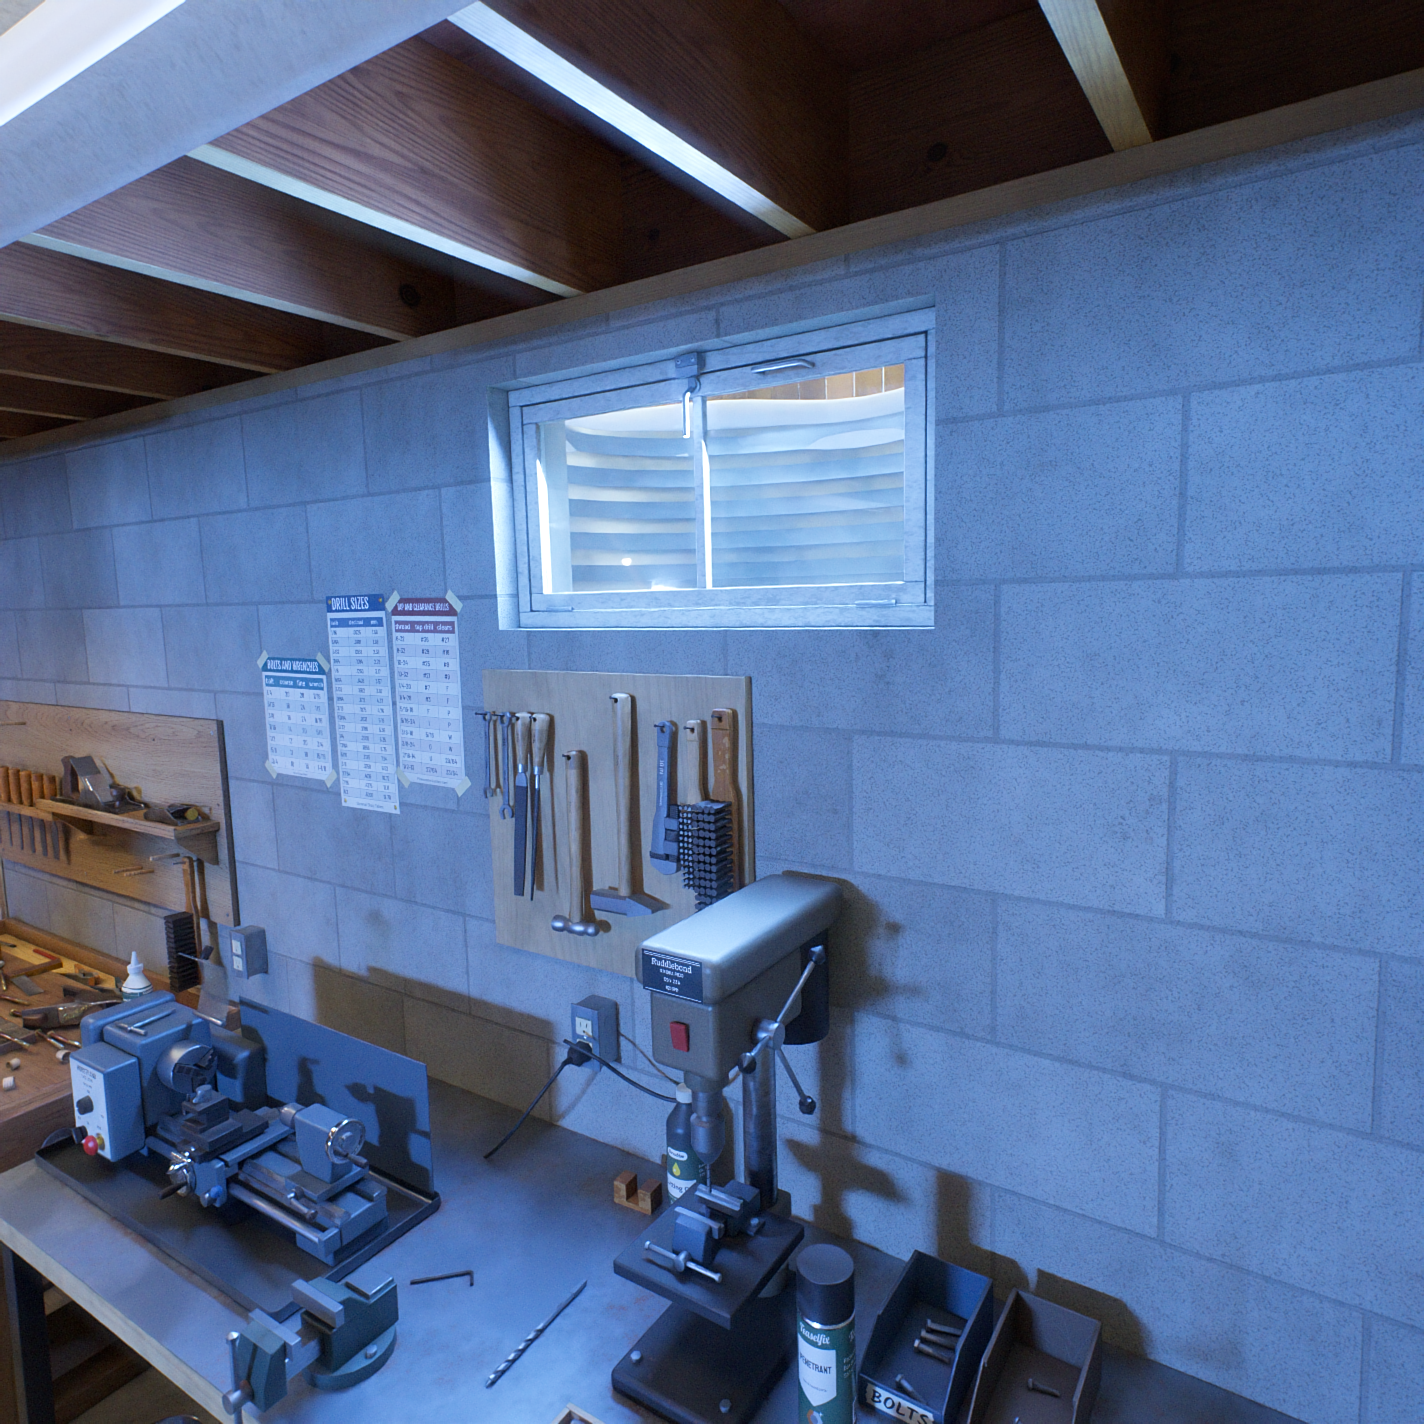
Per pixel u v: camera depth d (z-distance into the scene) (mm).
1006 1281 1277
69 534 2512
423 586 1768
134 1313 1307
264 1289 1338
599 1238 1422
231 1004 2295
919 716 1253
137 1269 1392
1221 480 1031
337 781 1987
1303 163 963
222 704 2199
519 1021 1757
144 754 2391
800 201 1219
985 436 1165
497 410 1646
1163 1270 1162
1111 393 1082
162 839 2390
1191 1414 1105
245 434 2025
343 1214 1373
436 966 1874
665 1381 1130
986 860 1225
